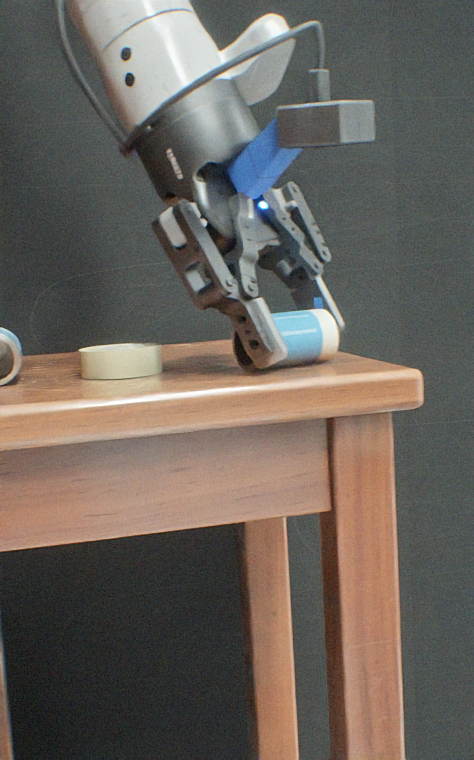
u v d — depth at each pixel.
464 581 0.947
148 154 0.560
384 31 0.870
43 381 0.592
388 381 0.531
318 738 0.948
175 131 0.545
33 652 0.902
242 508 0.545
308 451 0.550
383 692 0.570
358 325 0.901
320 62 0.514
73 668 0.909
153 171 0.564
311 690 0.941
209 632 0.921
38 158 0.847
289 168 0.875
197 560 0.911
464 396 0.923
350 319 0.900
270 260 0.602
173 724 0.928
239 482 0.542
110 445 0.523
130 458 0.526
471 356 0.919
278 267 0.606
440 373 0.917
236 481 0.542
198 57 0.550
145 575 0.906
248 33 0.550
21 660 0.902
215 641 0.923
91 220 0.860
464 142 0.892
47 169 0.849
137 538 0.901
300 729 0.945
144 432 0.504
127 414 0.500
